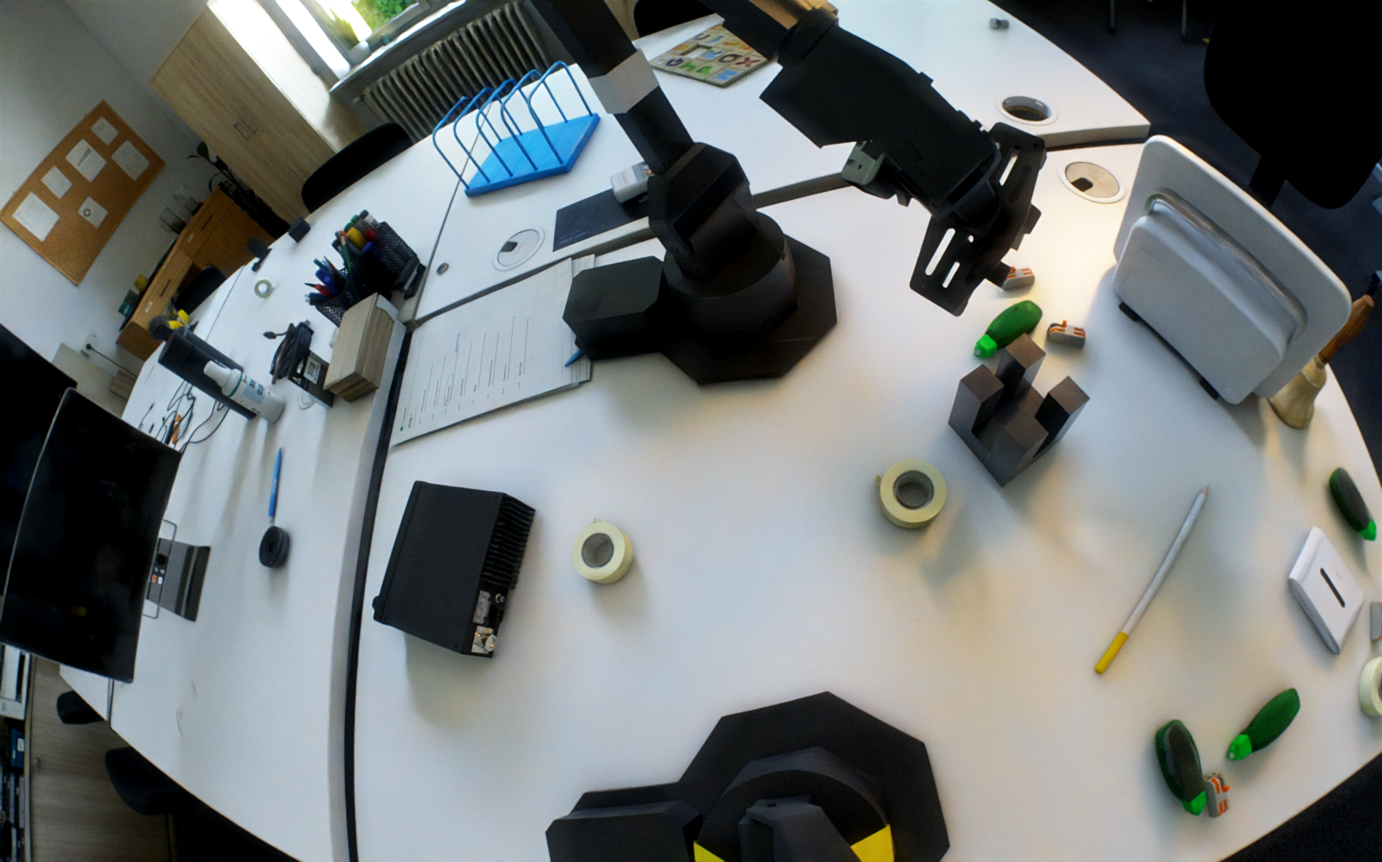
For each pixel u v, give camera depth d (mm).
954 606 355
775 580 412
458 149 1041
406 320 755
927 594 367
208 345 870
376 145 1224
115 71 1503
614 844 297
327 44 2243
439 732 436
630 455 512
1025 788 273
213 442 849
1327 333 194
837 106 226
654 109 358
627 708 399
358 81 2441
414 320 760
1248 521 279
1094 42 1627
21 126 917
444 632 432
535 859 353
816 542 415
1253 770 188
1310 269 188
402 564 485
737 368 500
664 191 390
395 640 501
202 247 2269
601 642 433
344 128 2546
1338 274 791
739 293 451
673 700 391
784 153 645
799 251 545
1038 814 260
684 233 420
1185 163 261
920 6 774
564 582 471
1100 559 327
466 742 423
